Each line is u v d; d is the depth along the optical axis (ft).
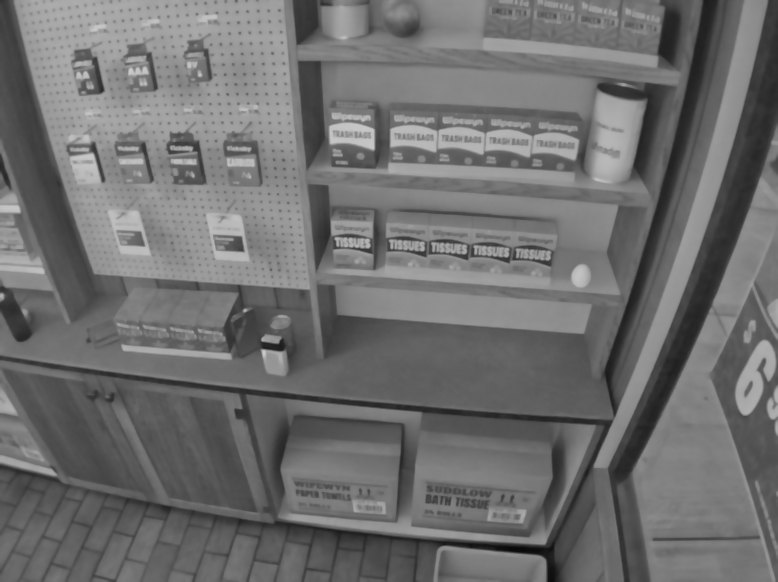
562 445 6.131
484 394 4.861
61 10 4.033
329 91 4.299
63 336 5.505
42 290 6.141
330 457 6.229
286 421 6.846
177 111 4.524
